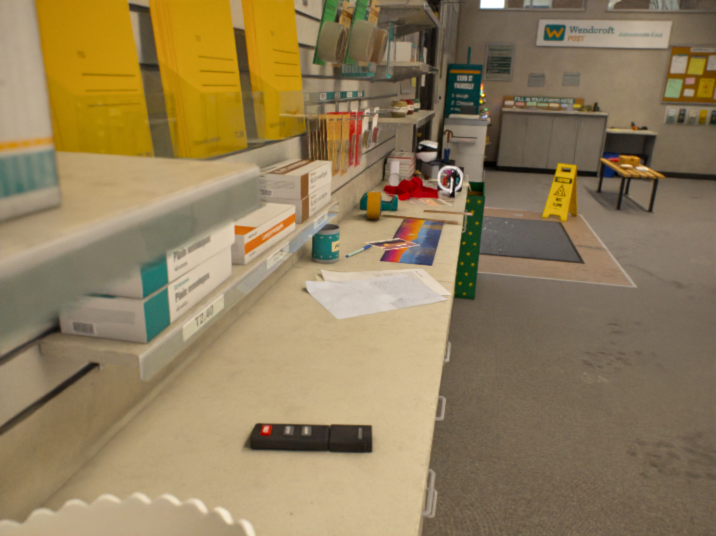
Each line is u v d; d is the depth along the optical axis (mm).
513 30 9203
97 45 627
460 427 2341
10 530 426
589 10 8896
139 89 703
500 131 9251
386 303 1334
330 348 1103
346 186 2153
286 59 1231
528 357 2969
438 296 1385
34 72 265
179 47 796
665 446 2263
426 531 1791
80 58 600
